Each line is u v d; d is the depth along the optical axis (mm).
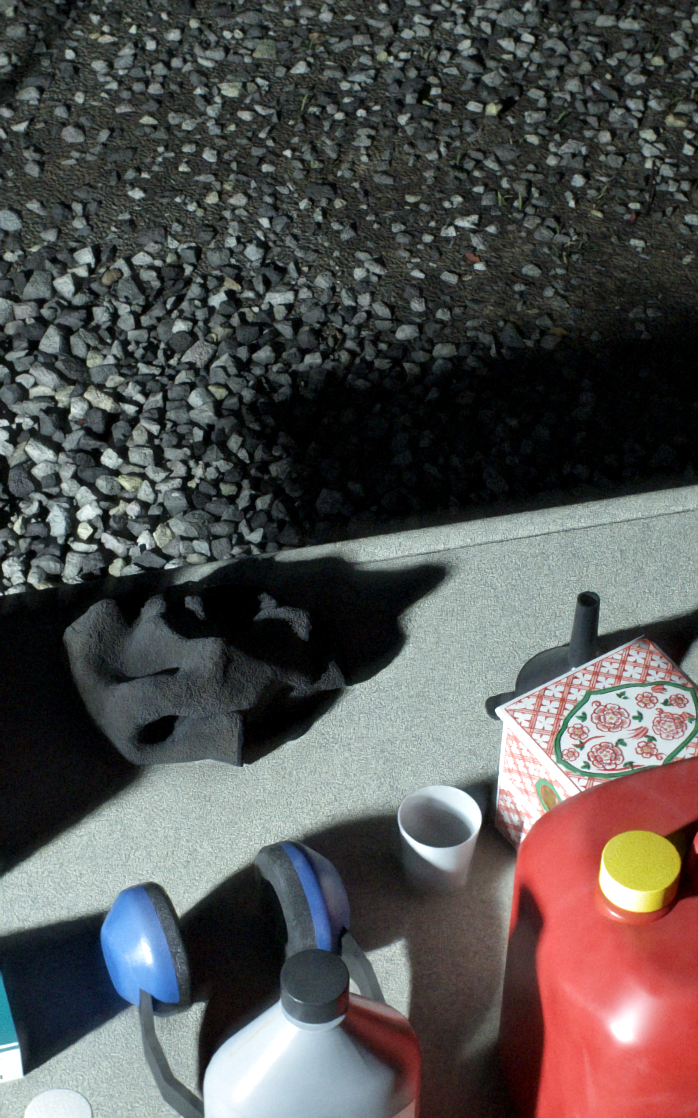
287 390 3048
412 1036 1380
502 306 3154
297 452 2986
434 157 3343
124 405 3028
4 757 1711
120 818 1678
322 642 1749
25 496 2949
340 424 3024
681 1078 1348
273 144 3359
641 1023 1342
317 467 2983
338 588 1815
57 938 1615
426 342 3109
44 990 1589
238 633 1738
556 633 1790
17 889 1639
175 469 2963
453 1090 1546
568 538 1850
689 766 1436
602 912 1372
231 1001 1586
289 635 1731
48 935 1616
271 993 1590
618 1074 1359
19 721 1731
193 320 3141
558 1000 1391
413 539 1848
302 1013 1318
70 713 1736
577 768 1564
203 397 3041
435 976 1600
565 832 1411
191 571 1824
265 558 1834
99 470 2954
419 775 1705
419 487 2961
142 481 2949
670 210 3277
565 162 3342
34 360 3082
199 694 1679
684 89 3454
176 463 2967
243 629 1737
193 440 3003
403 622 1795
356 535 2905
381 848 1665
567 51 3505
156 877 1647
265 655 1710
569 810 1423
